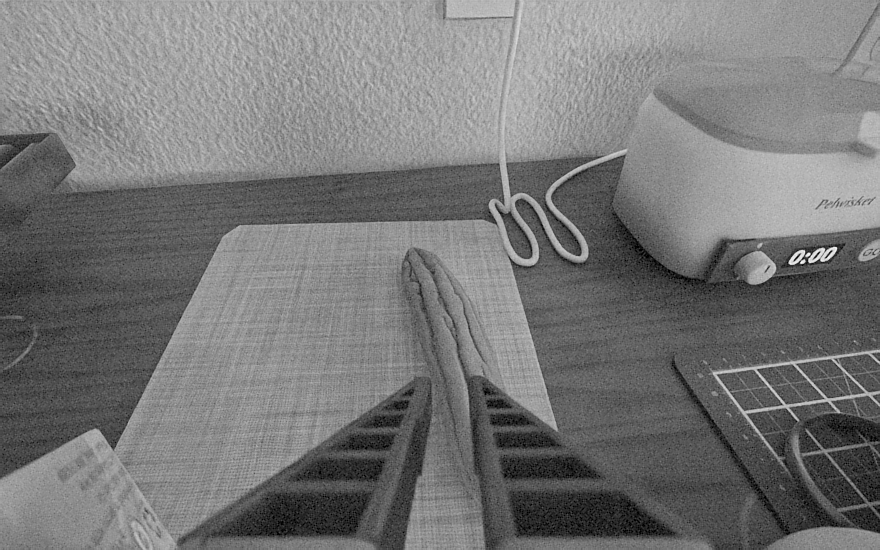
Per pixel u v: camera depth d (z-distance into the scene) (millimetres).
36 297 295
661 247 305
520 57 405
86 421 228
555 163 441
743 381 245
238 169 435
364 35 373
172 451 214
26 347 263
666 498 201
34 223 358
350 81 396
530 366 253
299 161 439
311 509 68
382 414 106
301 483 70
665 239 300
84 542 90
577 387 245
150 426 224
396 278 309
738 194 254
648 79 438
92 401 236
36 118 377
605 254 333
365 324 277
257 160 432
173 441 218
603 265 324
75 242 340
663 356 261
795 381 245
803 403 235
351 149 439
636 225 329
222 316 281
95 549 92
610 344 268
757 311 290
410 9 365
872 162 244
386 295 296
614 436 223
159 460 211
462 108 429
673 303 295
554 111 445
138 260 324
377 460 80
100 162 410
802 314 288
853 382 245
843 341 267
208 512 194
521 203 386
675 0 392
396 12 365
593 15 390
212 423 225
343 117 417
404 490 80
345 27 367
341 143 434
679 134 273
